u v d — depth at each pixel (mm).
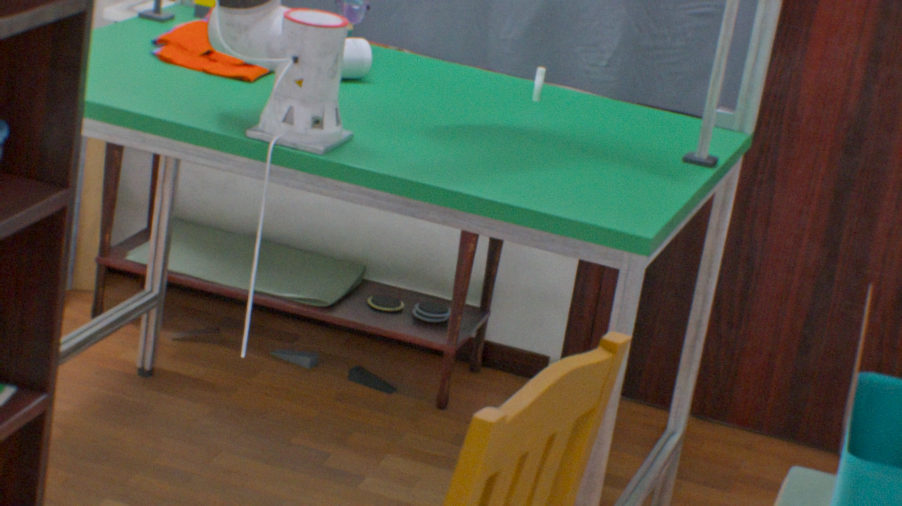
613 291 5186
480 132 4014
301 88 3697
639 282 3575
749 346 5121
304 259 5286
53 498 4269
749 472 4941
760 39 4270
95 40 4236
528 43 4468
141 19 4471
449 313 5105
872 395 3469
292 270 5246
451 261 5289
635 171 3915
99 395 4793
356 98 4116
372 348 5331
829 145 4932
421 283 5329
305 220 5377
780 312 5075
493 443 2416
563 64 4469
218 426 4728
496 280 5267
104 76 3982
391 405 4996
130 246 5285
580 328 5221
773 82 4930
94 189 5318
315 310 5050
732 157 4162
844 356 5058
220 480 4464
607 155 3994
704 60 4374
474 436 2403
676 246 5107
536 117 4190
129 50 4201
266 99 4005
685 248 5102
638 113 4350
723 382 5165
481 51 4520
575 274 5201
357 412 4924
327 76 3702
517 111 4213
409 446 4784
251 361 5125
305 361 5134
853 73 4871
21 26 2461
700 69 4382
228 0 3711
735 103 4364
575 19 4436
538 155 3919
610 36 4408
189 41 4209
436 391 5122
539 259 5218
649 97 4429
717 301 5114
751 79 4297
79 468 4418
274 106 3726
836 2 4839
